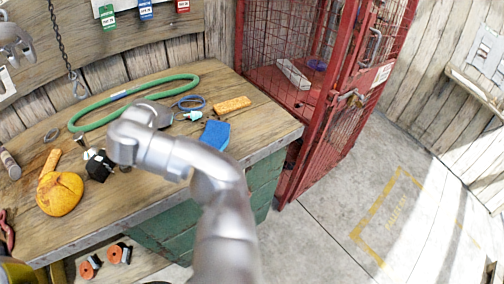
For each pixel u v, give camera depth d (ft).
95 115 1.768
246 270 0.425
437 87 4.898
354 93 2.151
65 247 0.796
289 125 1.895
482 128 3.750
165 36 2.241
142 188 1.259
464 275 2.454
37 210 0.877
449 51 4.065
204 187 0.772
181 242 1.969
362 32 1.525
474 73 3.547
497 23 2.187
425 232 3.686
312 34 4.181
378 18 3.727
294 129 1.862
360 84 2.286
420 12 4.336
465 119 4.277
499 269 1.756
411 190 4.710
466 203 4.194
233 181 0.798
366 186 4.809
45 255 0.677
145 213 1.178
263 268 3.268
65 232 0.861
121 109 1.773
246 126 1.834
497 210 3.314
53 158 1.222
